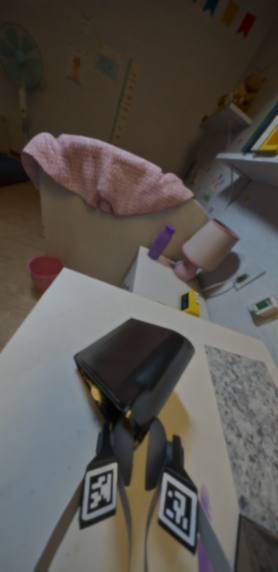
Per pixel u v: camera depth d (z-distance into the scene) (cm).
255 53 120.7
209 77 137.7
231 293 57.8
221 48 122.6
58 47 130.4
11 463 10.5
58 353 17.1
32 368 15.1
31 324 17.8
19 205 138.3
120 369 12.4
